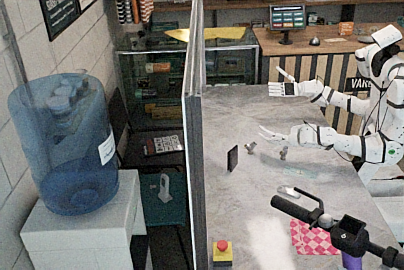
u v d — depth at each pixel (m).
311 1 4.045
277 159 1.863
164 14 4.404
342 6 4.402
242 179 1.735
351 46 2.660
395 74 1.579
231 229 1.466
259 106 2.368
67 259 1.210
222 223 1.496
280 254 1.353
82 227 1.154
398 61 1.616
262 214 1.532
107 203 1.250
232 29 2.982
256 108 2.345
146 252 1.462
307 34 2.946
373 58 1.765
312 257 1.336
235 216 1.528
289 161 1.844
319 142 1.668
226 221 1.505
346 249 0.770
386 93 1.747
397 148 1.628
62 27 1.716
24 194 1.310
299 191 0.932
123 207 1.226
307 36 2.901
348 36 2.865
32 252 1.191
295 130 1.749
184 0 4.185
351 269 0.814
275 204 0.911
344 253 0.796
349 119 2.989
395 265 0.703
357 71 2.775
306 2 4.034
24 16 1.365
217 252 1.303
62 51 1.725
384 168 2.300
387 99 1.612
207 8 4.041
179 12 4.397
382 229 1.439
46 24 1.543
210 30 2.986
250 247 1.385
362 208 1.542
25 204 1.315
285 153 1.816
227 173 1.778
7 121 1.217
